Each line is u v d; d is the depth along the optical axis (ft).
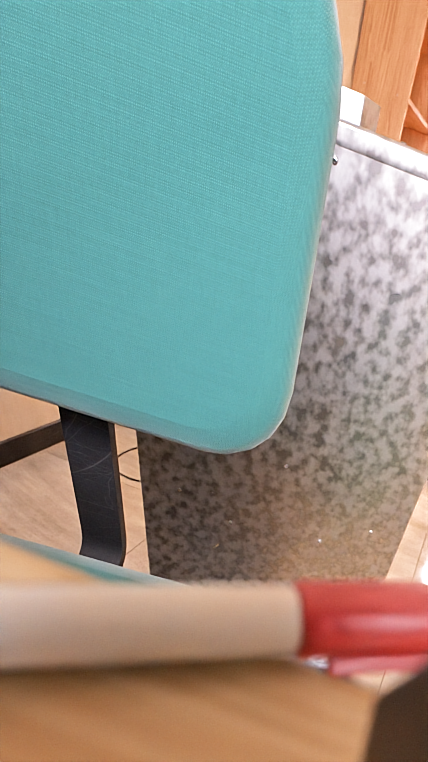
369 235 1.576
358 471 2.233
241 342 1.097
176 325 1.088
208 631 0.177
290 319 1.072
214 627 0.177
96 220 0.980
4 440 4.010
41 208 0.977
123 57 0.833
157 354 1.130
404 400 1.987
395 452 2.163
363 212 1.532
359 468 2.222
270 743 0.182
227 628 0.179
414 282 1.676
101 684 0.181
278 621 0.186
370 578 2.756
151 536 2.505
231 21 0.795
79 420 1.440
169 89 0.852
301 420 2.045
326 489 2.304
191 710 0.183
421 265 1.639
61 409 1.423
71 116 0.886
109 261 1.023
